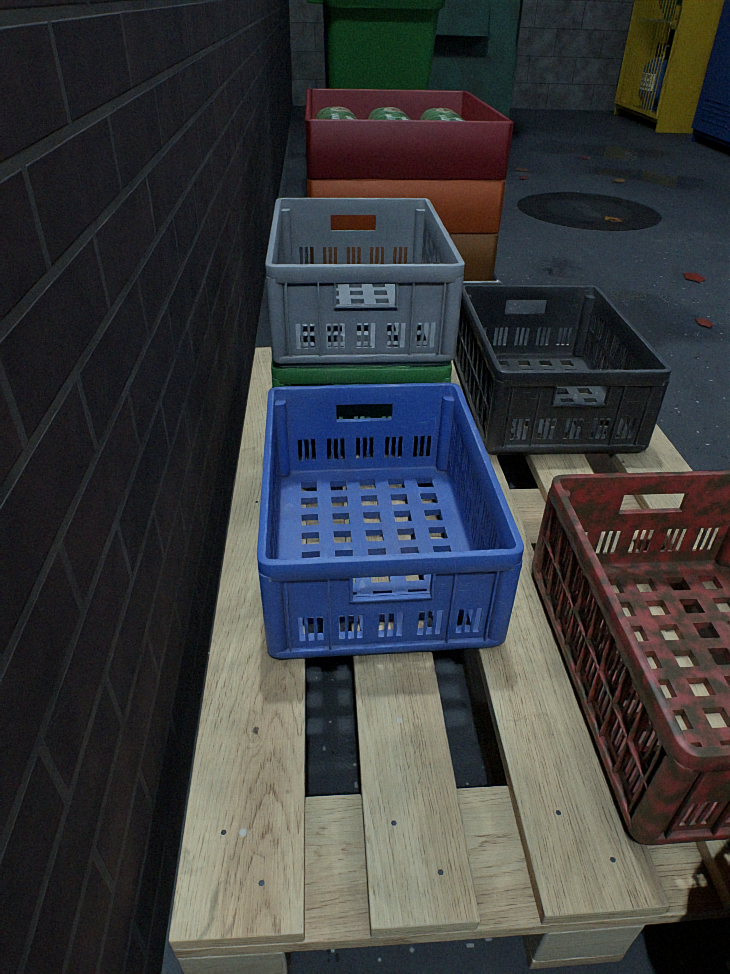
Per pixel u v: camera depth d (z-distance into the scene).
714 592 0.919
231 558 0.974
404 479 1.116
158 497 0.737
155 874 0.674
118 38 0.616
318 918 0.618
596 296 1.404
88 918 0.485
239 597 0.912
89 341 0.526
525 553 0.994
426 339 1.158
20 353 0.403
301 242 1.341
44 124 0.444
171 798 0.754
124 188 0.630
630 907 0.609
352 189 1.747
